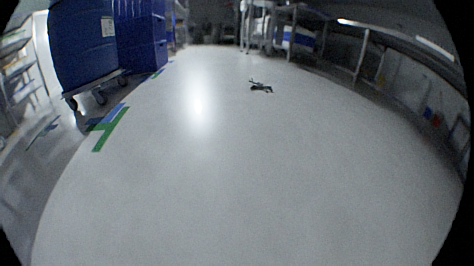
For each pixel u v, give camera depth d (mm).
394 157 306
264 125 426
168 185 250
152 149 322
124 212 189
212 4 5171
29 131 294
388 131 465
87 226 141
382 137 413
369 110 661
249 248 167
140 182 246
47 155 229
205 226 195
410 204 137
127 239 152
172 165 290
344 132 423
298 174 283
